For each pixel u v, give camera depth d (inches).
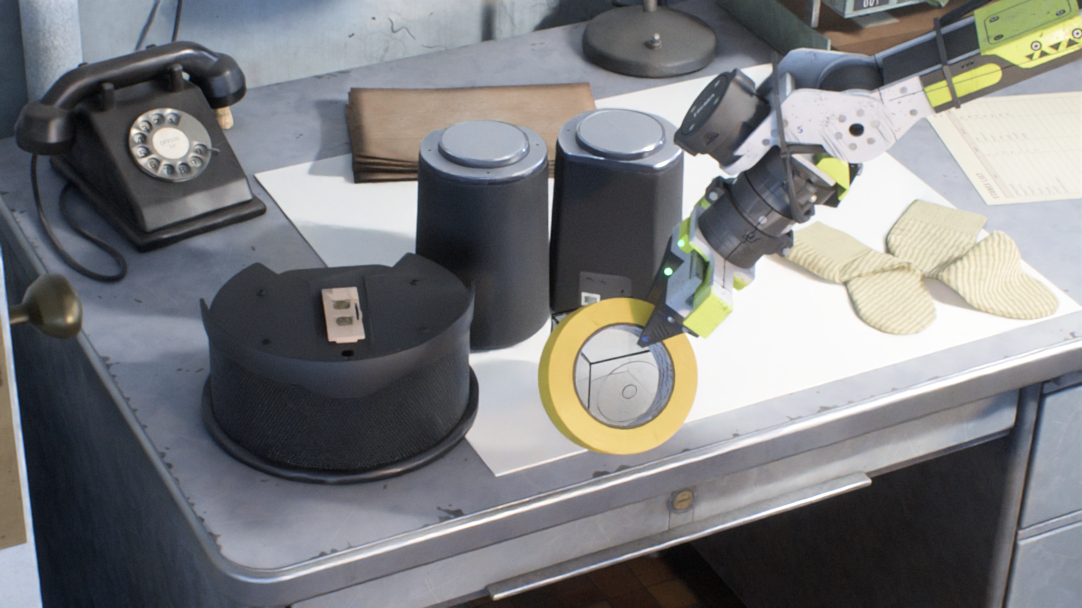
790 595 102.14
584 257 79.28
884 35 98.57
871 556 95.00
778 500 79.04
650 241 78.29
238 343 70.94
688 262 68.74
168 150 84.89
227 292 73.21
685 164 90.42
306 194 87.54
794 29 97.54
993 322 81.50
